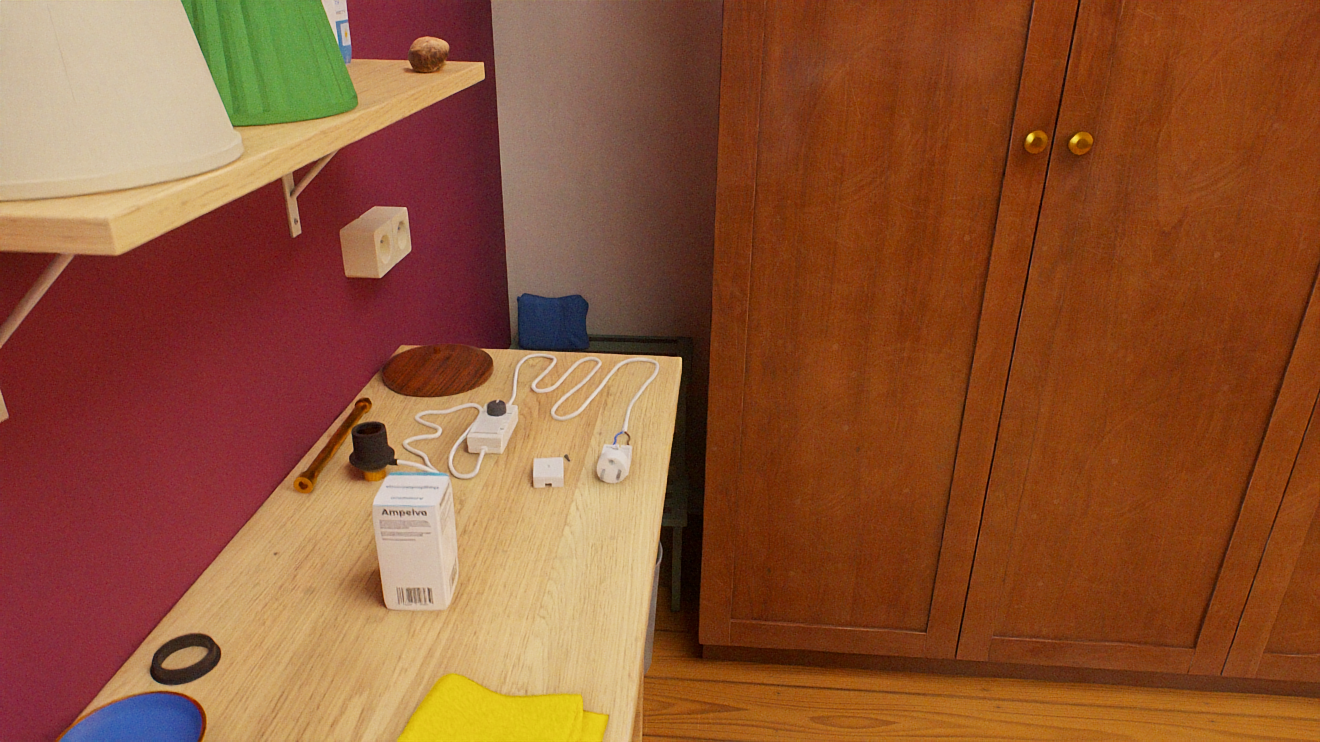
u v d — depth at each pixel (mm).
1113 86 1324
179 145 515
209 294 904
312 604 869
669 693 1787
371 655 808
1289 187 1365
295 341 1091
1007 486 1600
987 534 1644
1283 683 1794
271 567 920
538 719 729
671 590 2078
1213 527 1614
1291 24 1274
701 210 2046
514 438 1173
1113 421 1543
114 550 777
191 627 837
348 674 786
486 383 1322
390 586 851
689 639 1930
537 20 1904
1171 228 1403
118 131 487
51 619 706
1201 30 1286
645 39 1905
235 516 972
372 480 1071
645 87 1945
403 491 837
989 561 1667
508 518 1007
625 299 2148
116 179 486
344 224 1217
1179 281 1436
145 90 497
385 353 1386
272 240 1025
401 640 826
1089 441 1562
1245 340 1468
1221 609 1674
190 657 802
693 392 2235
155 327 820
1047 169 1376
